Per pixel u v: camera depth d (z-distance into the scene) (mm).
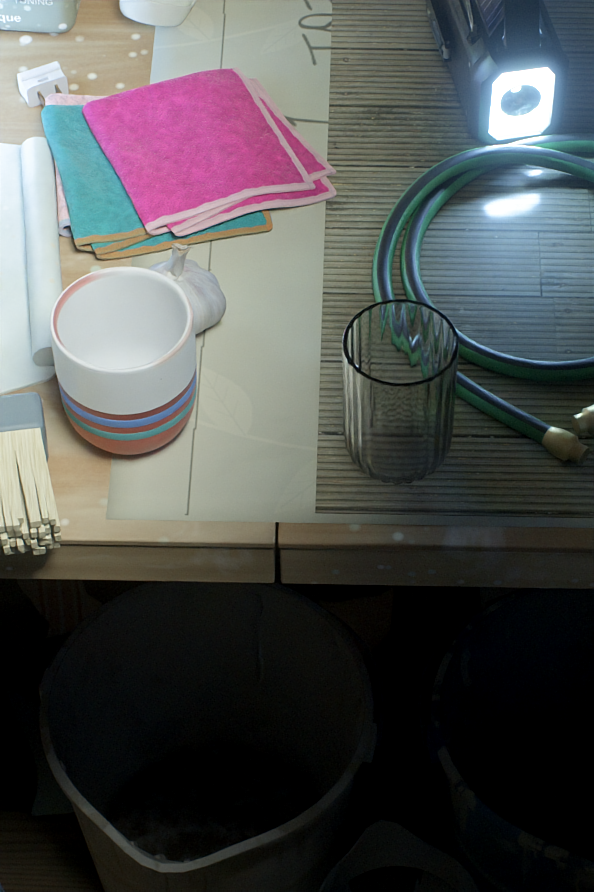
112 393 1364
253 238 1543
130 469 1426
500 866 1981
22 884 2144
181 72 1639
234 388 1465
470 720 2104
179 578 1425
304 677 2103
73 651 2010
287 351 1484
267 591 2047
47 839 2172
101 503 1410
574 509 1408
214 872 1935
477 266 1528
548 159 1566
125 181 1540
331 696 2079
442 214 1556
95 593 2340
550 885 1959
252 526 1401
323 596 2339
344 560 1408
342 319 1499
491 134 1580
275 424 1448
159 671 2125
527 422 1431
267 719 2181
